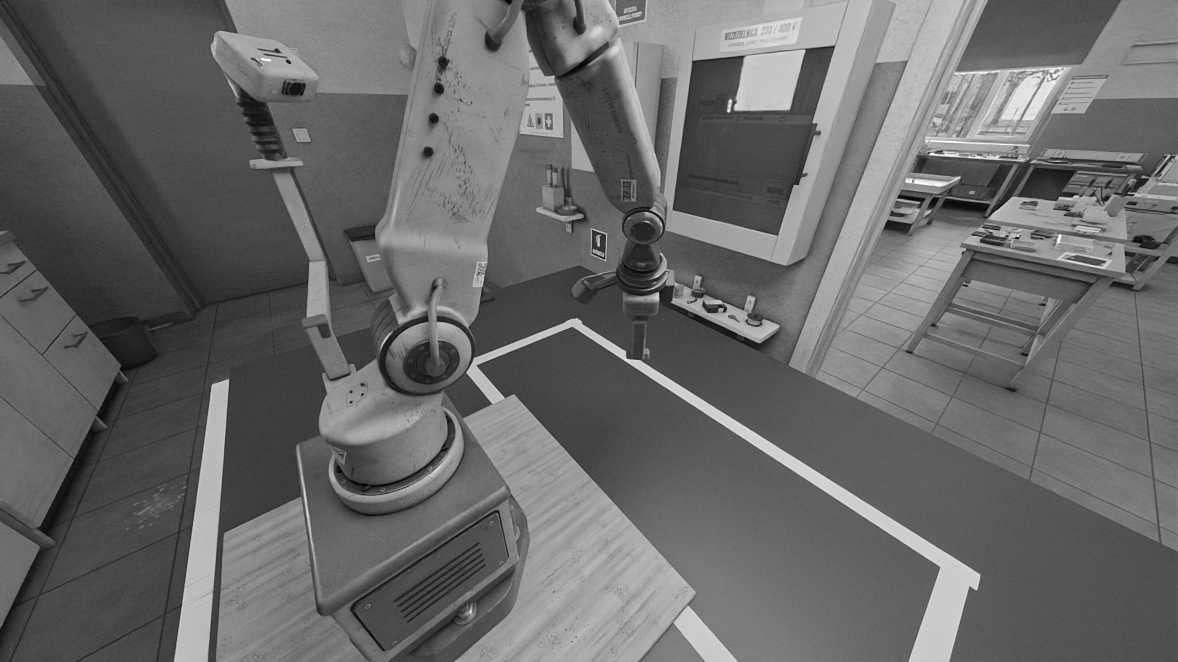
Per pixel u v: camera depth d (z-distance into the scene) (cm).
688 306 128.8
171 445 170.2
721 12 101.9
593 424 72.1
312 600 45.5
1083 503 146.3
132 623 111.9
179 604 116.1
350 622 29.6
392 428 30.5
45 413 147.1
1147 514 142.6
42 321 164.6
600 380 83.7
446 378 31.5
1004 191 541.1
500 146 26.9
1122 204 231.6
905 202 482.2
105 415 186.7
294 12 237.8
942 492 59.6
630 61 114.4
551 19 25.2
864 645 42.6
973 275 203.2
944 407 192.6
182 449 168.2
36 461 135.4
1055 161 485.0
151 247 249.4
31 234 211.3
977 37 526.7
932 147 583.7
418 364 29.4
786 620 44.7
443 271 28.6
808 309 109.8
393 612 32.0
